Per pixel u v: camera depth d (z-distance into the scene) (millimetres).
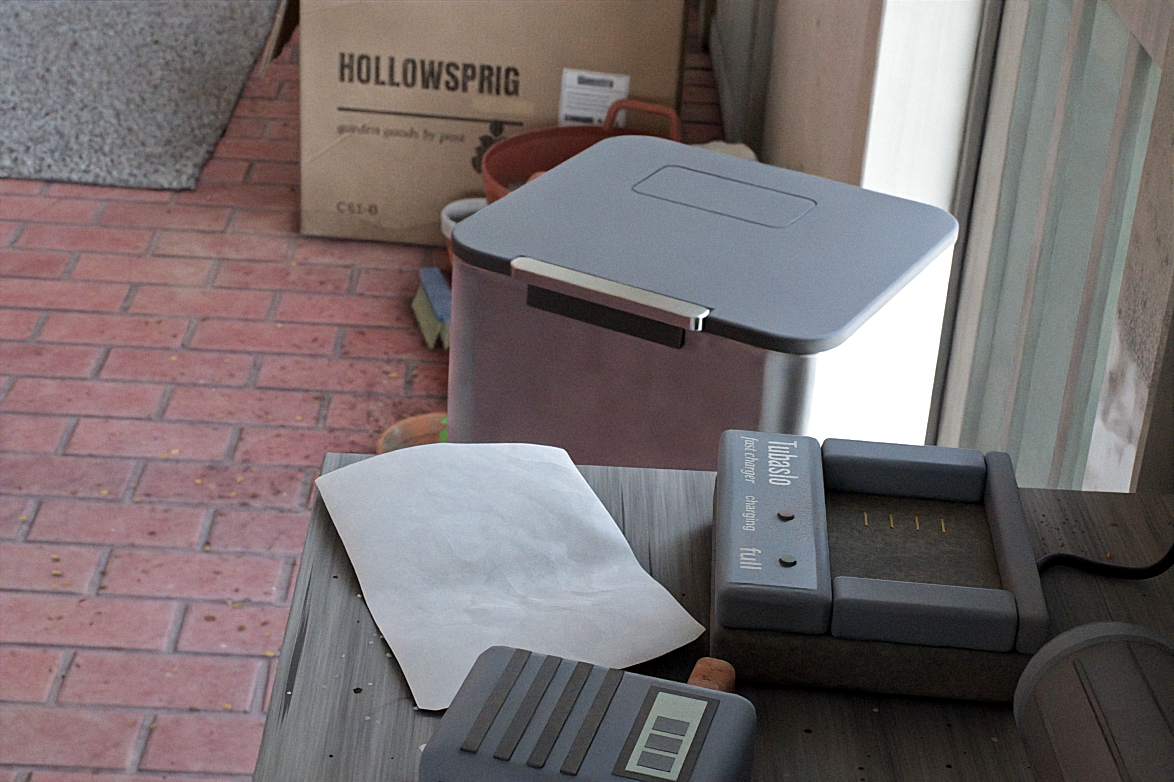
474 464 1036
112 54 4063
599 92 3202
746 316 1411
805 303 1436
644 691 769
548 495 1021
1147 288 1146
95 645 2307
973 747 882
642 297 1429
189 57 4075
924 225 1576
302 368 2936
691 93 4086
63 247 3257
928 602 887
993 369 2100
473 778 727
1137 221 1171
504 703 757
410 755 854
